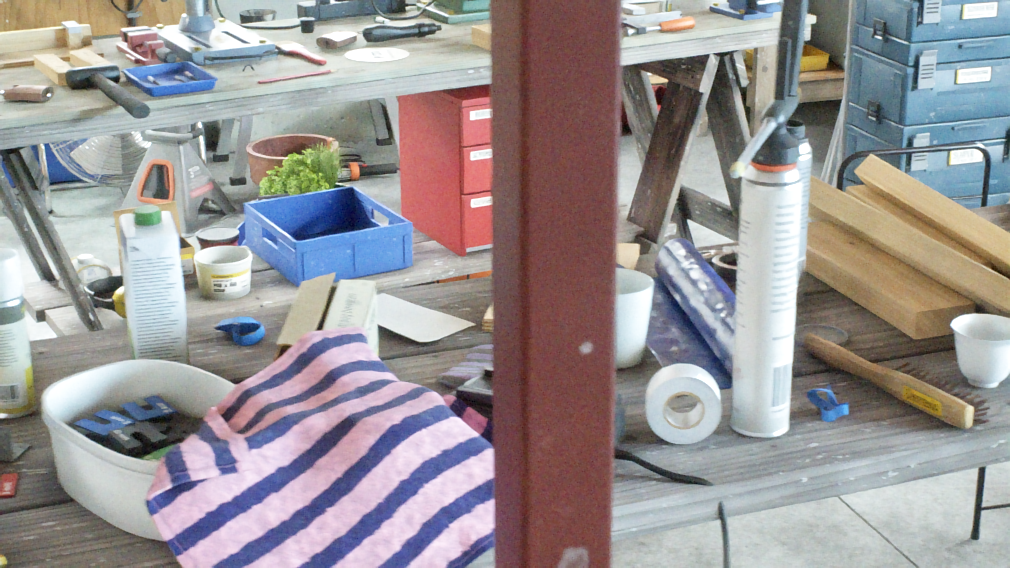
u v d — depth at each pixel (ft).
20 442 6.076
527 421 4.294
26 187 11.301
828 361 6.658
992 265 7.524
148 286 6.318
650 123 15.538
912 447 5.997
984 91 14.466
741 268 5.925
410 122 13.976
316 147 18.533
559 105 4.028
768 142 5.742
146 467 5.270
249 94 11.778
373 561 5.282
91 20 19.612
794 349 6.851
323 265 12.911
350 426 5.442
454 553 5.372
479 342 6.952
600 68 4.030
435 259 13.522
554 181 4.090
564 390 4.296
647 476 5.796
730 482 5.750
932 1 13.944
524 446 4.321
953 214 7.675
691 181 19.135
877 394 6.429
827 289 7.519
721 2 14.394
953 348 6.889
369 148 20.503
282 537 5.249
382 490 5.354
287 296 12.758
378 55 12.696
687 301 7.112
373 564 5.282
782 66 5.783
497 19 4.097
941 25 14.108
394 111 19.489
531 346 4.222
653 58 13.375
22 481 5.787
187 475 5.195
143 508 5.350
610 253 4.207
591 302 4.236
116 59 12.644
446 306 7.328
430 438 5.456
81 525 5.490
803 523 11.569
